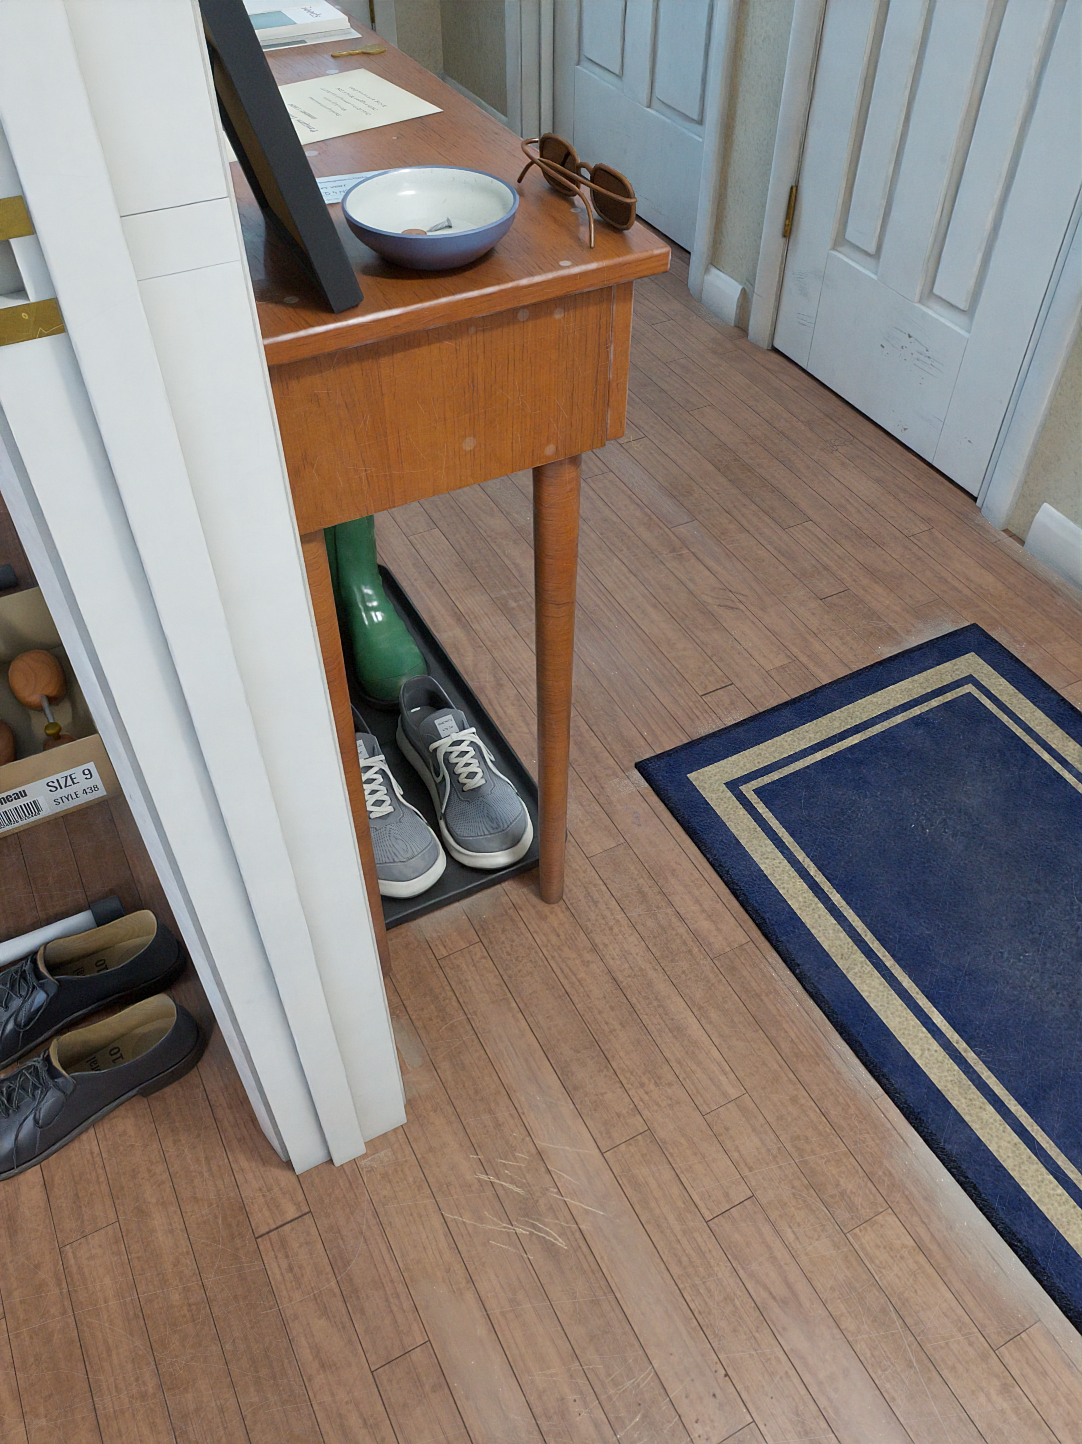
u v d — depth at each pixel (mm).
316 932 900
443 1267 1094
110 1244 1107
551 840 1291
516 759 1511
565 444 900
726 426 2129
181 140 485
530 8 2761
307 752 763
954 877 1408
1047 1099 1209
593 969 1322
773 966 1327
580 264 790
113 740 716
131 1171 1156
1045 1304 1075
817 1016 1282
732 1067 1239
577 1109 1205
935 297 1899
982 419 1883
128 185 487
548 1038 1261
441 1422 1004
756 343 2342
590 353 854
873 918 1365
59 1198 1137
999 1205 1131
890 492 1985
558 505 954
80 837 1450
